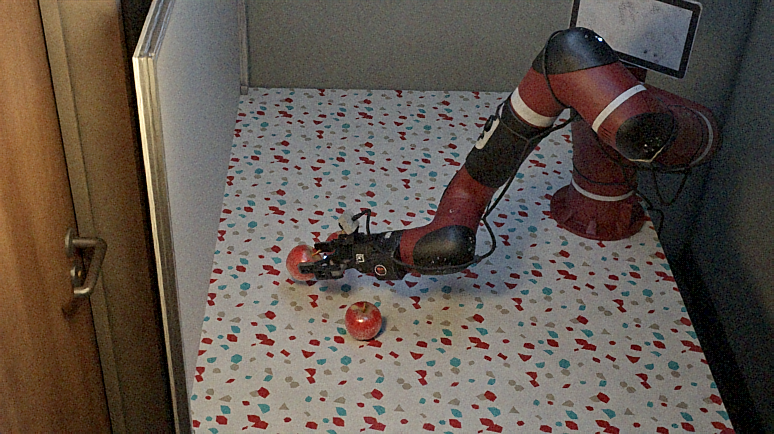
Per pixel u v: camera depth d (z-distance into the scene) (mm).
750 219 2769
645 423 1810
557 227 2261
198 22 1855
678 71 1990
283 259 2155
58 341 1687
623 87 1607
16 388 1474
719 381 2901
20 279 1480
